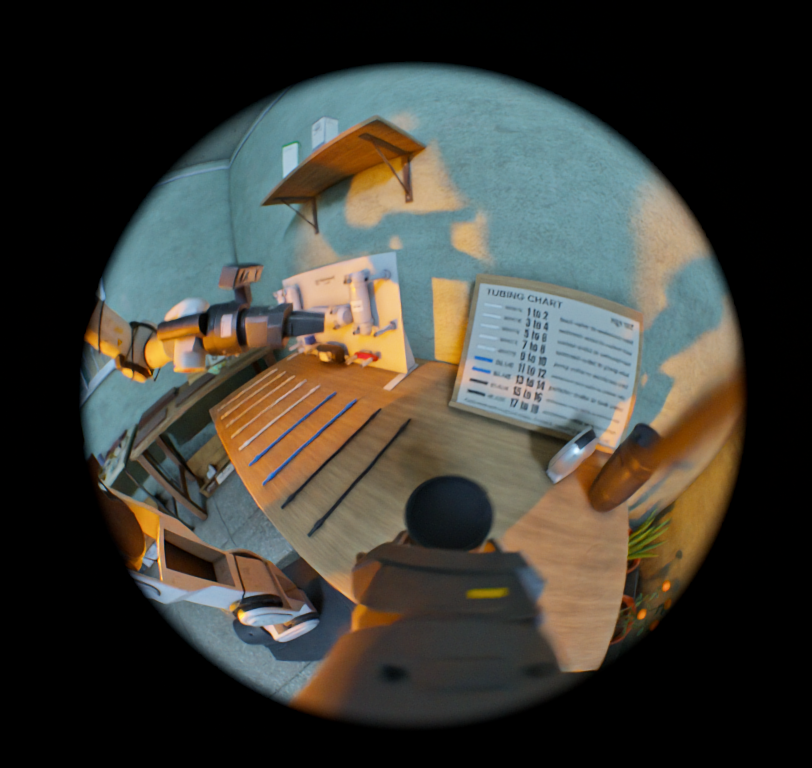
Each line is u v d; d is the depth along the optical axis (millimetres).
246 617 153
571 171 180
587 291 352
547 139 143
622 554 153
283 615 227
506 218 356
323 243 658
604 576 141
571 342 361
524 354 416
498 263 443
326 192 499
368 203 482
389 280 486
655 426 360
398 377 631
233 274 163
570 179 197
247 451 417
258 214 701
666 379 289
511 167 253
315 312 313
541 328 392
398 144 265
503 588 66
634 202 127
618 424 309
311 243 683
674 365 255
